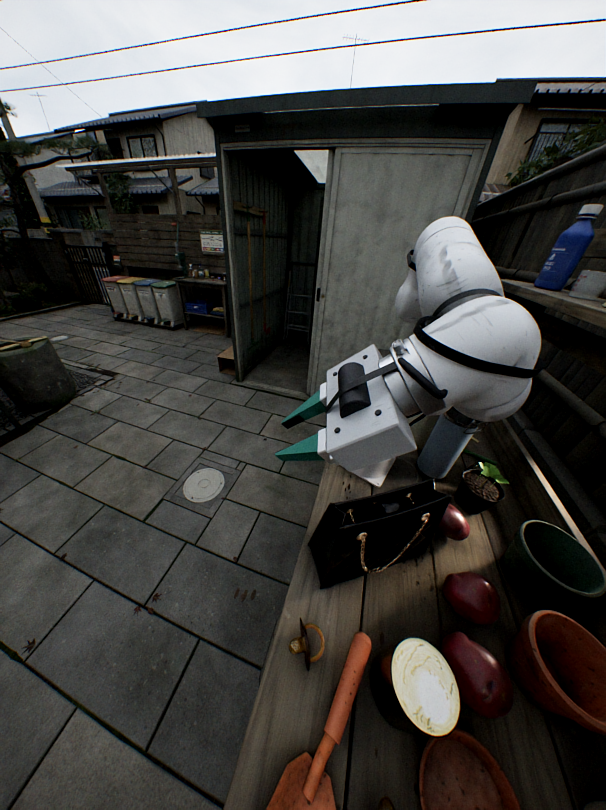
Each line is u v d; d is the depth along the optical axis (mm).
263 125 1381
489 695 269
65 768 631
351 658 311
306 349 3454
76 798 593
